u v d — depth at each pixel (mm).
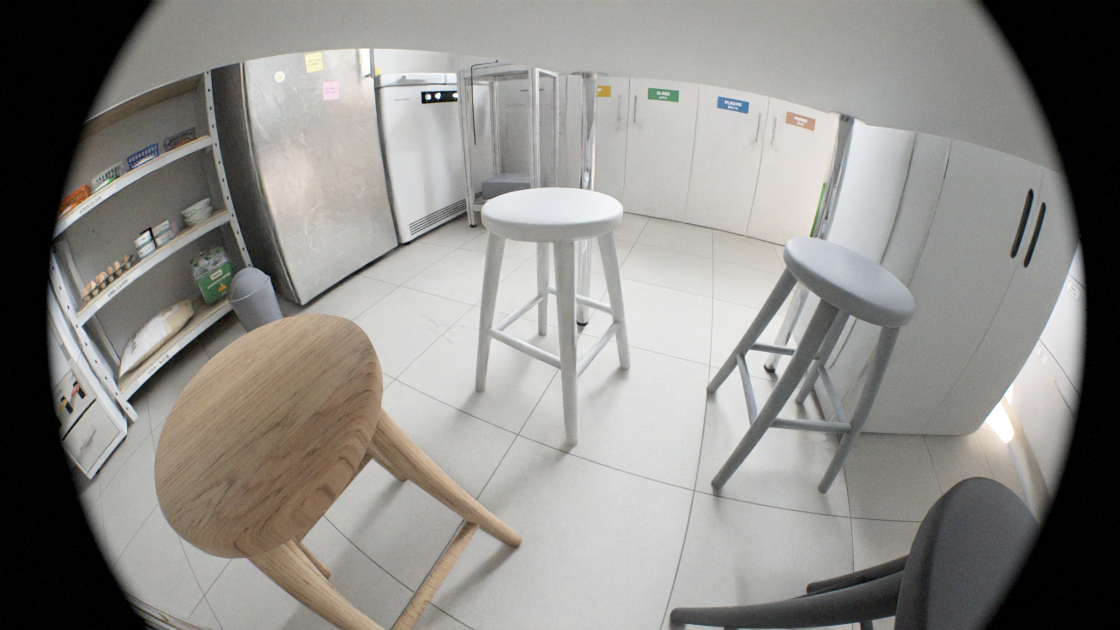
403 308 1113
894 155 402
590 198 621
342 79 899
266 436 163
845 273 394
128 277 430
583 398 791
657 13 201
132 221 498
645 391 808
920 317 419
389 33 208
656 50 348
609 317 1074
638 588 425
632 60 442
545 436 698
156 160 438
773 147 1433
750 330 633
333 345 248
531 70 1250
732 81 486
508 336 678
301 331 263
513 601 408
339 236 1163
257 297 796
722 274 1352
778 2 120
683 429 706
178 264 804
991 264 281
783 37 181
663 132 1651
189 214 684
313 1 97
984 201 241
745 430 689
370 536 469
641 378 846
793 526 475
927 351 444
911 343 453
